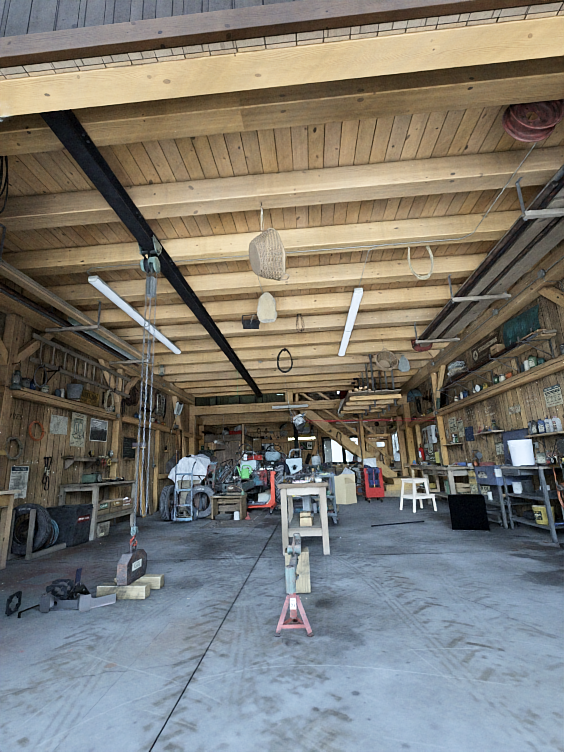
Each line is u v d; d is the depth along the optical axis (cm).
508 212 419.8
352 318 625.7
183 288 489.4
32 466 547.0
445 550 420.0
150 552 473.3
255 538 538.1
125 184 359.4
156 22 186.7
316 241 430.0
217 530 622.6
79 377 642.3
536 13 180.3
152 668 193.4
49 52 188.3
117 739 142.8
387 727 143.3
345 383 1191.3
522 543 438.6
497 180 341.0
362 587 306.3
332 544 476.2
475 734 137.7
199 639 224.3
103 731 147.6
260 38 185.9
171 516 755.1
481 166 336.1
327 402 1251.7
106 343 611.7
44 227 379.8
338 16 178.4
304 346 862.3
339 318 685.3
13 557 467.7
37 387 566.2
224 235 441.4
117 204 331.7
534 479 563.8
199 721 151.1
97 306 618.1
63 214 362.0
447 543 454.8
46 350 590.7
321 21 179.9
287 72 202.5
